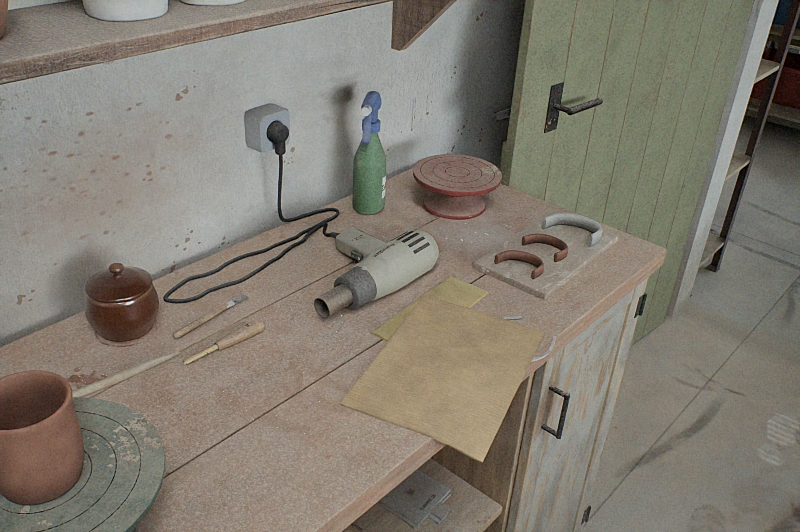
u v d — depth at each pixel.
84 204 1.176
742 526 2.051
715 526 2.047
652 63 1.955
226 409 1.041
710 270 3.176
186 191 1.314
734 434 2.351
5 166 1.061
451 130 1.844
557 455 1.523
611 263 1.420
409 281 1.298
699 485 2.168
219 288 1.282
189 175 1.306
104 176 1.183
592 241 1.430
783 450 2.302
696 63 2.128
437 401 1.065
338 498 0.921
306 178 1.527
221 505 0.903
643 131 2.076
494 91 1.921
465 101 1.842
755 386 2.551
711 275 3.143
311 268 1.355
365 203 1.516
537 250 1.417
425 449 1.013
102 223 1.213
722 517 2.074
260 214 1.469
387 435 1.014
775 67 2.697
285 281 1.316
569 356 1.355
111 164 1.185
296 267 1.356
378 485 0.952
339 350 1.162
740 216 3.610
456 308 1.258
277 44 1.341
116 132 1.170
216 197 1.369
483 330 1.210
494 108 1.951
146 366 1.096
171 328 1.188
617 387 1.638
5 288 1.131
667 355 2.672
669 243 2.538
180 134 1.260
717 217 3.590
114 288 1.109
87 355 1.124
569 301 1.306
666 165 2.269
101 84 1.122
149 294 1.137
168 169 1.268
